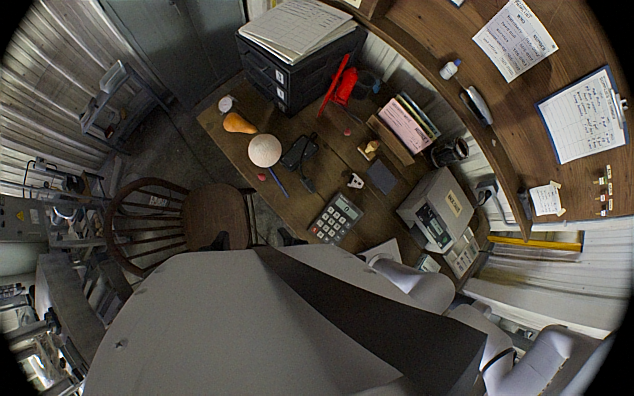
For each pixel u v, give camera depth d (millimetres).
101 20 311
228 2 739
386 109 583
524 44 159
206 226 877
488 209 707
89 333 269
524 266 937
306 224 607
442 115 638
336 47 425
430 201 513
